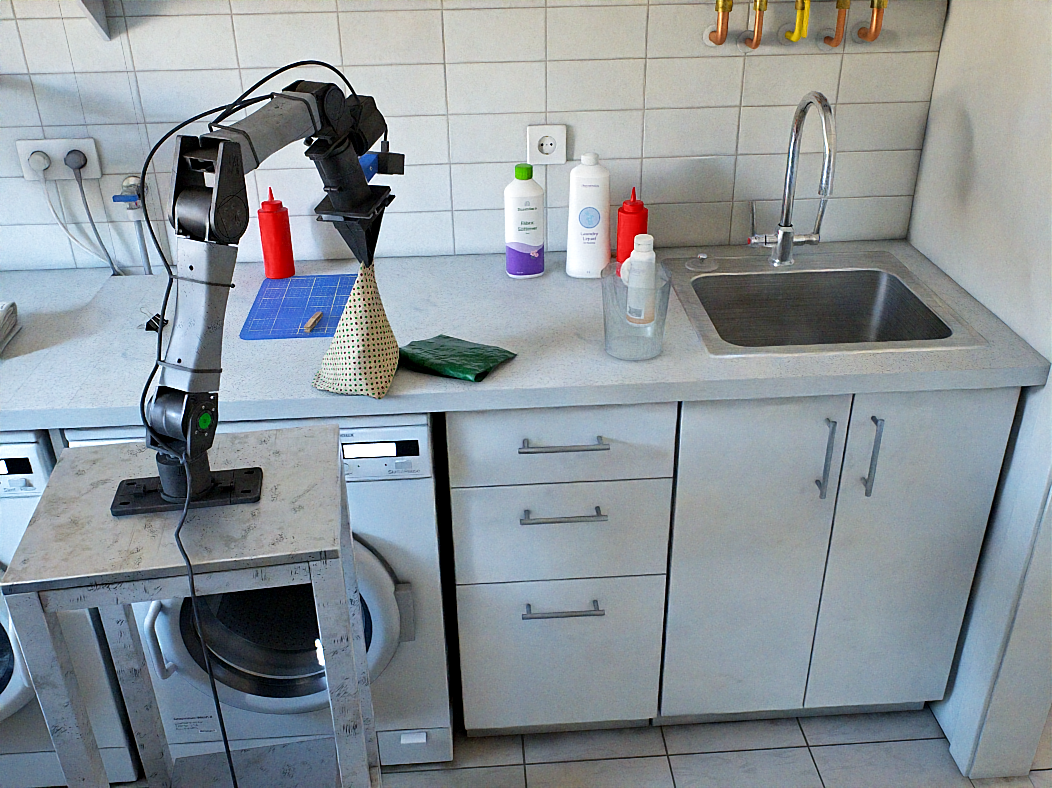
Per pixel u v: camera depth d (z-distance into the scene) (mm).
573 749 2105
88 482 1377
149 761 1719
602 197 1957
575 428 1713
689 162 2096
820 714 2177
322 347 1762
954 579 1933
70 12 1878
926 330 1892
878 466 1794
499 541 1816
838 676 2036
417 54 1956
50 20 1882
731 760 2075
